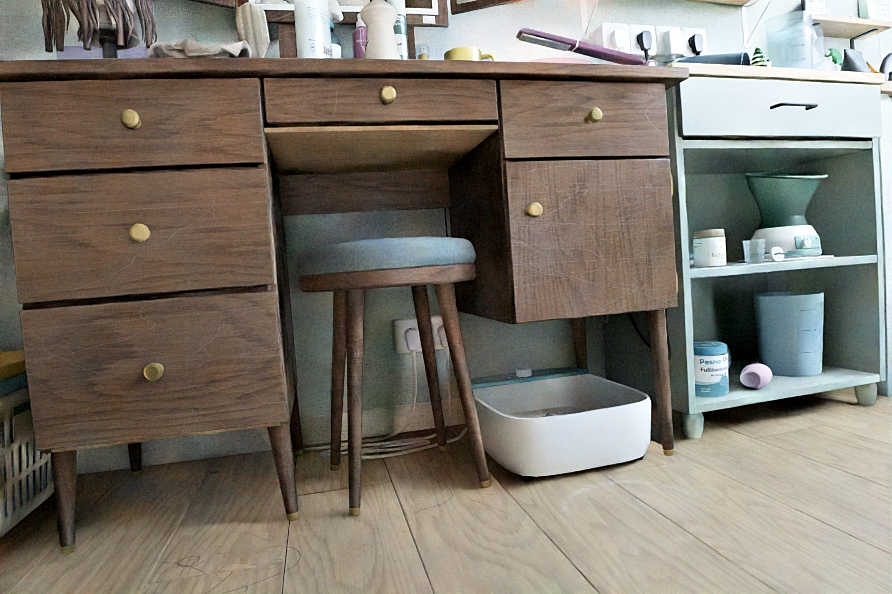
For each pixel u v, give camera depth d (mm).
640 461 1089
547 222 993
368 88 909
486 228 1100
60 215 805
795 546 727
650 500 911
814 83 1204
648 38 1473
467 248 1005
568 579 701
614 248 1027
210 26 1271
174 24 1251
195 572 777
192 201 850
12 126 785
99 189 817
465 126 971
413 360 1355
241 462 1256
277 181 1152
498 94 973
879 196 1284
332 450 1160
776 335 1365
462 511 926
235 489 1091
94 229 818
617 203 1025
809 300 1328
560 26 1481
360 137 974
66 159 805
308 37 894
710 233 1207
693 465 1045
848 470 955
